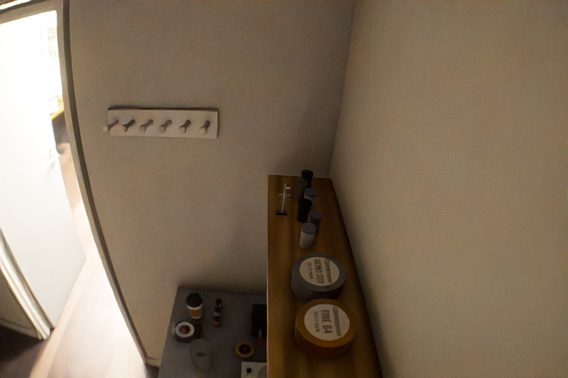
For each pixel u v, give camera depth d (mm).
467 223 331
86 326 1958
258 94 953
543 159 214
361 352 545
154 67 894
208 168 1082
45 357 1651
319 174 1103
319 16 830
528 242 228
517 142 249
